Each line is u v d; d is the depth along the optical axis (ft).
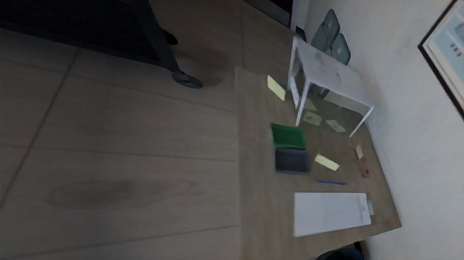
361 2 3.266
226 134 3.381
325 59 1.962
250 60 4.655
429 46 2.049
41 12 2.162
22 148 1.921
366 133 3.180
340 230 1.886
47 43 2.408
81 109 2.330
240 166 1.542
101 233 1.994
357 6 3.393
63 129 2.159
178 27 3.765
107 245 1.983
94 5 2.551
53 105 2.195
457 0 1.743
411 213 2.495
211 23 4.387
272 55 5.320
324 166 2.169
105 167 2.234
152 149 2.599
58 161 2.030
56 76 2.322
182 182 2.645
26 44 2.283
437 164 2.084
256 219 1.434
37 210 1.813
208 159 2.998
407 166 2.507
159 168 2.553
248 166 1.586
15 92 2.059
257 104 1.956
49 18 2.184
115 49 2.460
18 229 1.707
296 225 1.610
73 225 1.905
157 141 2.677
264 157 1.723
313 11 5.696
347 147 2.576
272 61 5.195
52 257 1.751
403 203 2.623
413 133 2.374
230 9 5.065
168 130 2.827
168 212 2.407
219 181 2.954
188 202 2.585
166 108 2.948
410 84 2.367
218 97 3.619
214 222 2.669
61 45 2.487
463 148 1.809
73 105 2.301
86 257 1.868
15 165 1.849
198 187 2.739
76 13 2.377
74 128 2.218
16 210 1.743
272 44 5.565
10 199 1.750
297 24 6.596
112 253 1.980
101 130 2.358
